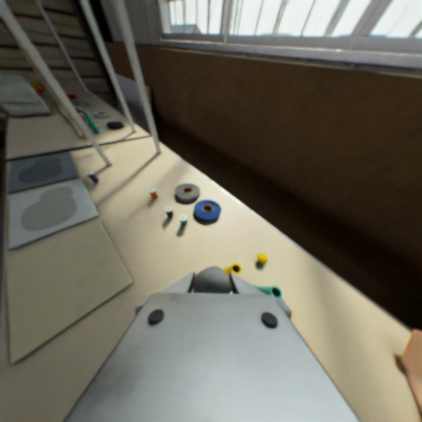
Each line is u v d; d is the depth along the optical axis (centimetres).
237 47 79.9
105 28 176.7
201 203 53.1
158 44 126.7
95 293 32.3
